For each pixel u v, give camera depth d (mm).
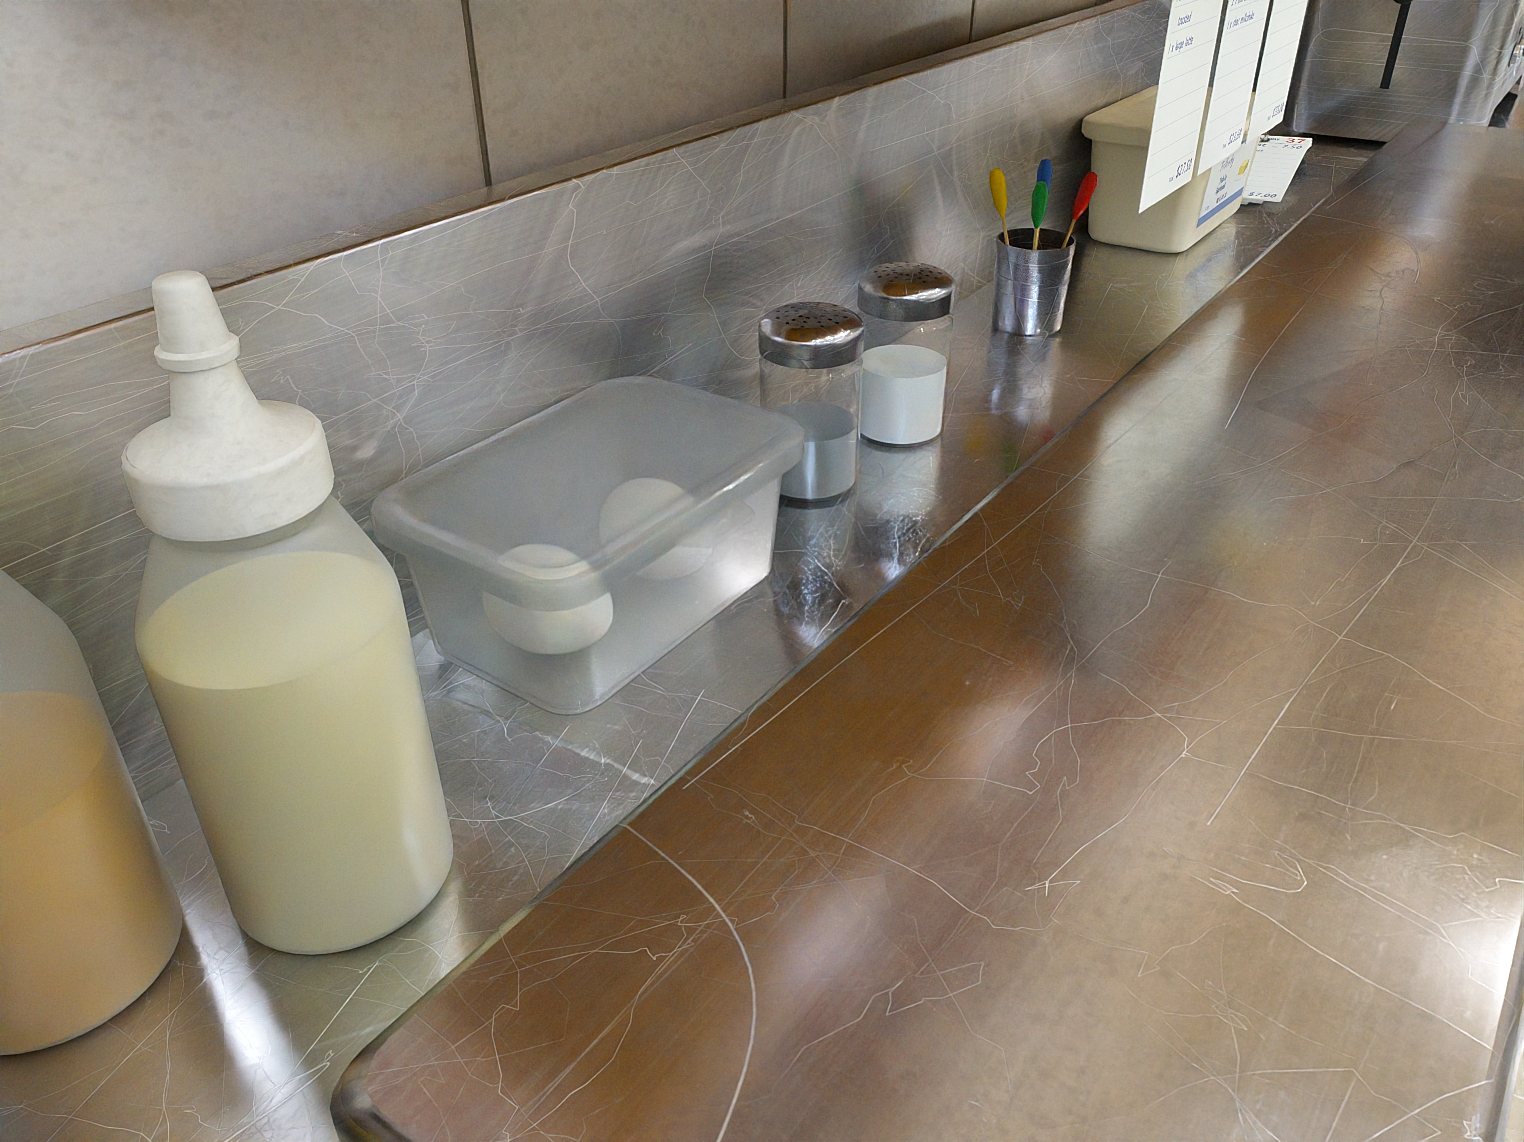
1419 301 619
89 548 350
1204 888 282
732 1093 238
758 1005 256
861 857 292
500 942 271
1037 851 293
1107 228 882
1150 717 336
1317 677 351
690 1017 253
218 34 378
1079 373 685
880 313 570
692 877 287
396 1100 238
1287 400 516
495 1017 254
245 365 374
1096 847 294
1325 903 278
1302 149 1040
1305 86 1158
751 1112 235
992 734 331
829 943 270
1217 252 872
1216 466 465
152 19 360
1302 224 738
